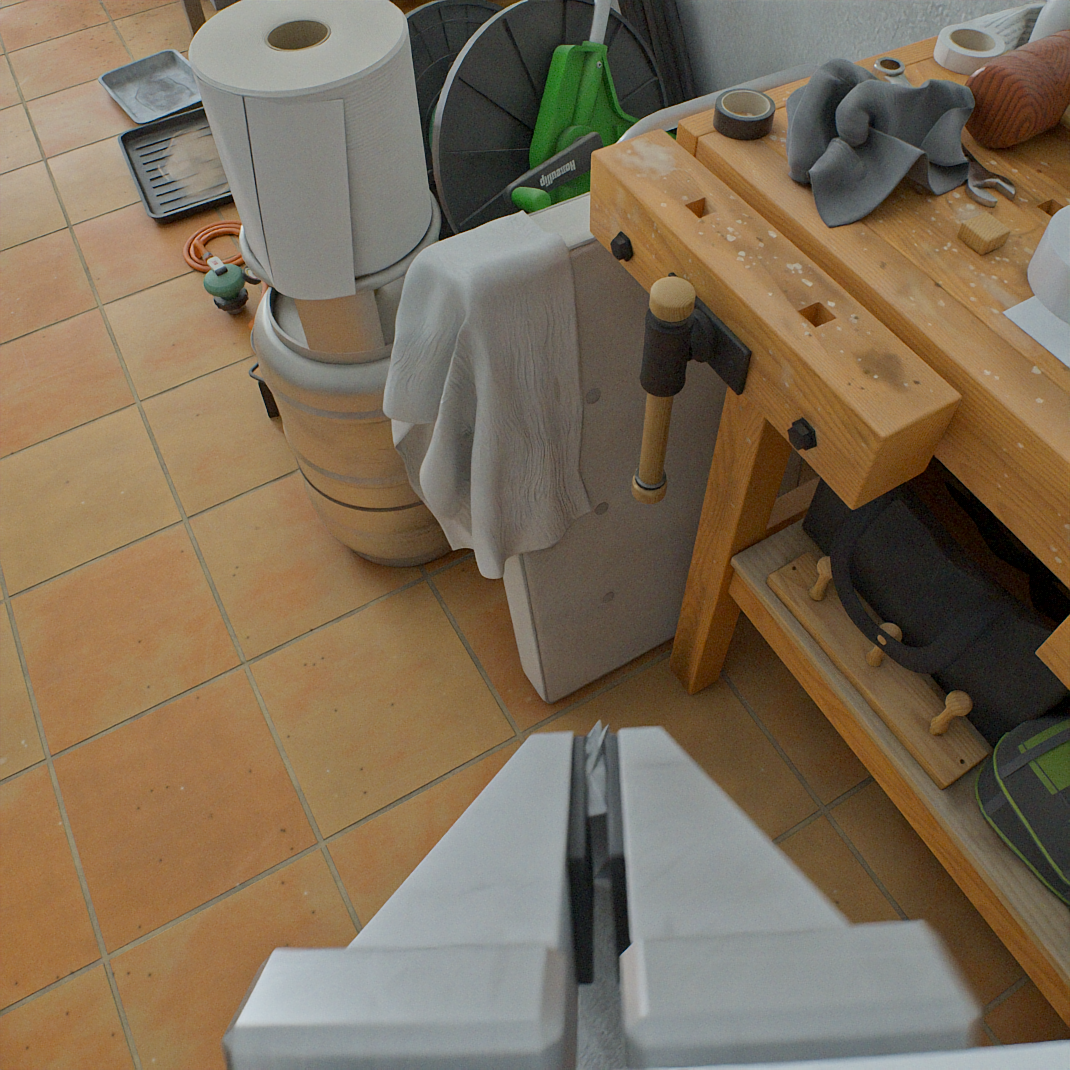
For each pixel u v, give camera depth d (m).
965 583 0.886
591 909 0.109
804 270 0.665
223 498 1.618
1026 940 0.867
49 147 2.261
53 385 1.781
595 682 1.413
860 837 1.273
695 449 1.158
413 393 0.942
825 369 0.608
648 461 0.796
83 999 1.152
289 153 0.899
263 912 1.219
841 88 0.718
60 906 1.220
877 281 0.658
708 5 1.422
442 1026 0.066
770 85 0.991
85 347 1.841
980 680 0.887
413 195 1.029
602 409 1.024
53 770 1.333
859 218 0.693
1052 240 0.625
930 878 1.239
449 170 1.154
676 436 1.122
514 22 1.119
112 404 1.750
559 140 1.178
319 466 1.307
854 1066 0.056
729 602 1.184
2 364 1.817
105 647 1.450
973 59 0.810
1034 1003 1.144
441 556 1.544
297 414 1.221
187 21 2.519
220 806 1.303
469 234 0.880
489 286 0.837
